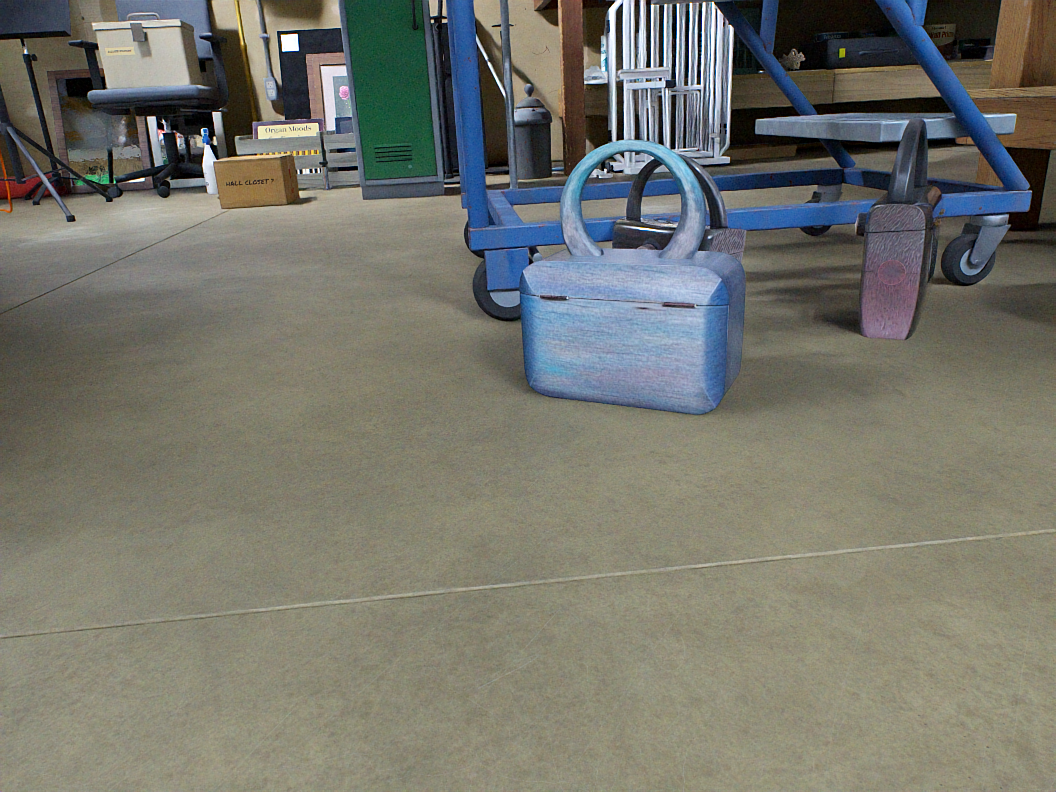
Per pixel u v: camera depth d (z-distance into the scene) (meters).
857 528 0.535
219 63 3.524
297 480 0.656
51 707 0.412
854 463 0.628
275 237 2.053
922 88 3.461
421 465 0.670
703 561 0.508
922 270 0.907
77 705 0.412
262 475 0.669
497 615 0.465
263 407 0.829
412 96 2.745
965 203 1.104
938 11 4.157
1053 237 1.467
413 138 2.792
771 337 0.965
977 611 0.444
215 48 3.502
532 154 3.252
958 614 0.443
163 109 3.445
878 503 0.566
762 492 0.591
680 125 3.366
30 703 0.416
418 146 2.803
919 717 0.372
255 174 2.790
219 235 2.153
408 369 0.925
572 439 0.705
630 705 0.390
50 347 1.113
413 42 2.687
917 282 0.909
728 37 3.229
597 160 0.737
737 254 0.902
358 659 0.435
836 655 0.416
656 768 0.352
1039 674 0.395
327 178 3.306
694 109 3.316
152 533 0.584
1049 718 0.367
